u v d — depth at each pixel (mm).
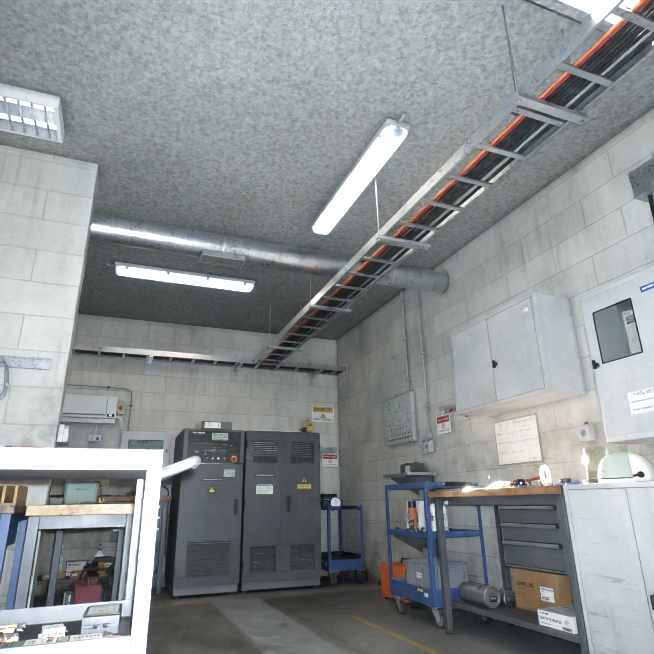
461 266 4438
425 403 4674
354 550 5752
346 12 2292
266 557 5035
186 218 3918
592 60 1964
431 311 4805
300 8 2270
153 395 5832
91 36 2387
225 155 3218
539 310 3165
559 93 2127
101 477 1226
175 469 1054
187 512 4803
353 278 3849
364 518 5611
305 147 3159
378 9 2281
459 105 2844
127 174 3385
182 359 5916
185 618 3797
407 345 5150
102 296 5345
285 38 2415
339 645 3008
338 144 3137
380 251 3444
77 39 2401
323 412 6530
